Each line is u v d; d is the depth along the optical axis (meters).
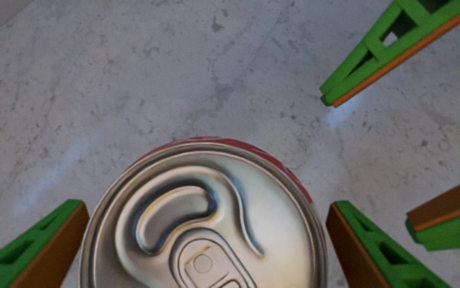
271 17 0.532
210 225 0.052
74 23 0.548
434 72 0.485
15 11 0.561
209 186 0.055
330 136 0.451
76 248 0.056
